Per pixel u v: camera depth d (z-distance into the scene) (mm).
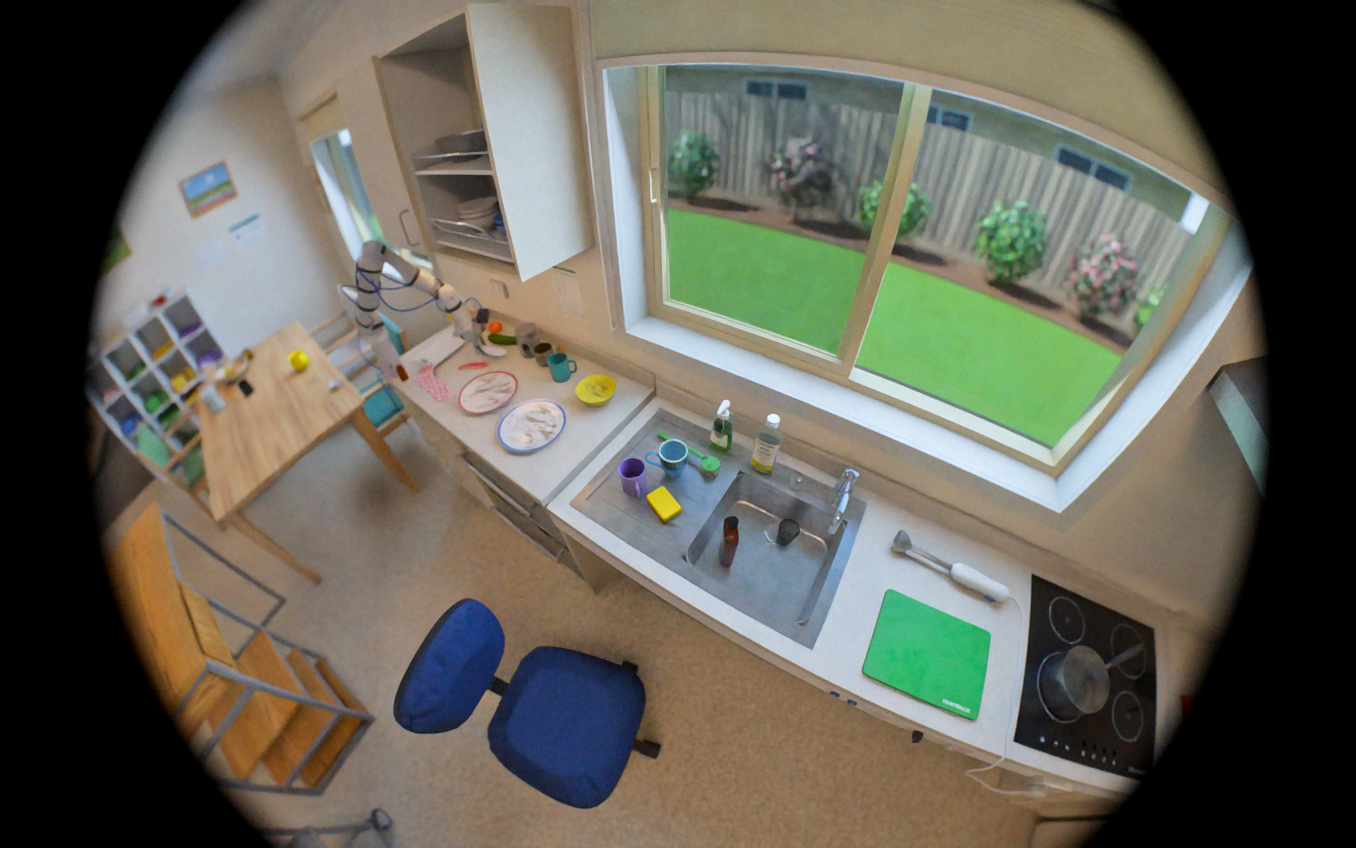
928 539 1039
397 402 2094
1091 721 576
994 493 910
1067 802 727
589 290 1380
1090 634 745
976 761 1118
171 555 784
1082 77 341
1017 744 600
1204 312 410
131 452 2186
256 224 2278
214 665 611
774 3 538
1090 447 761
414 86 900
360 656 1441
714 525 1208
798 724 1349
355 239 2746
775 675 1505
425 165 1048
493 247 1102
